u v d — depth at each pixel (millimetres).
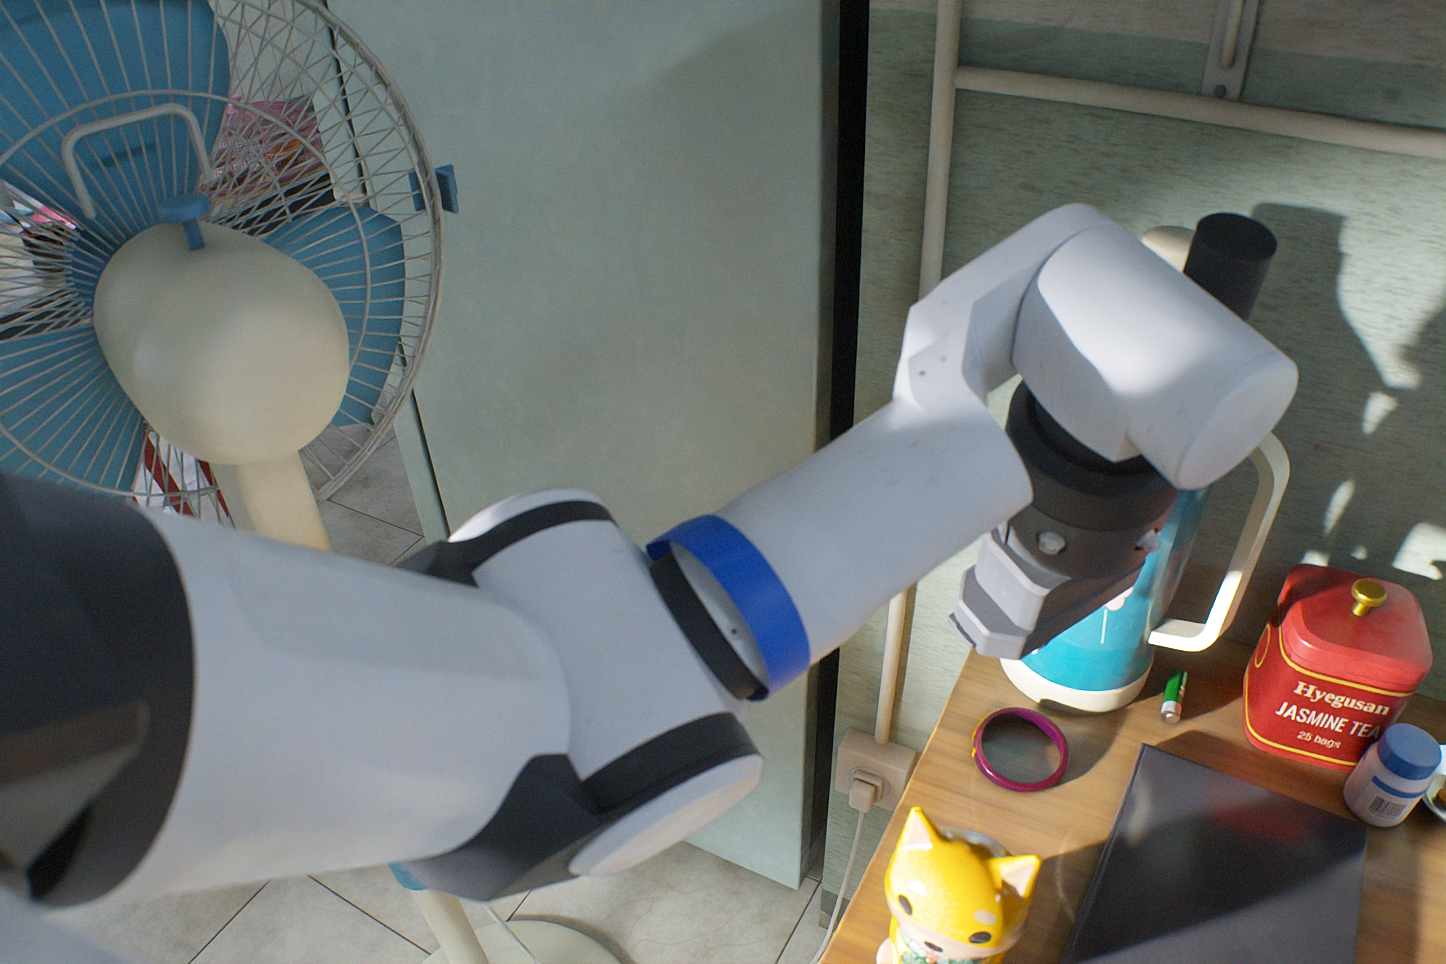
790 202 742
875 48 617
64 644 119
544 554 322
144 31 482
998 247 368
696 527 350
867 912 564
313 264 640
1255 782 622
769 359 843
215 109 524
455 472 1177
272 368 431
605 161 803
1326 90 495
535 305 944
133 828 155
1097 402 354
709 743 299
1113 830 589
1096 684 664
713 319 847
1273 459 516
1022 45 569
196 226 433
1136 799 608
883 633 942
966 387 341
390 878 1435
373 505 2274
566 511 336
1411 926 522
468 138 860
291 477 548
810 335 807
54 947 61
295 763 188
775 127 710
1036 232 364
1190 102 526
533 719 273
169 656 161
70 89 474
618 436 994
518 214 885
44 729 107
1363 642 571
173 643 163
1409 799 557
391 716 216
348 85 892
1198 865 562
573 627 310
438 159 893
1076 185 606
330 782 199
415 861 275
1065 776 640
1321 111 503
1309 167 524
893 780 1015
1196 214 576
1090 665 654
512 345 994
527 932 1326
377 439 731
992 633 485
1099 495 385
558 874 307
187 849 170
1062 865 582
